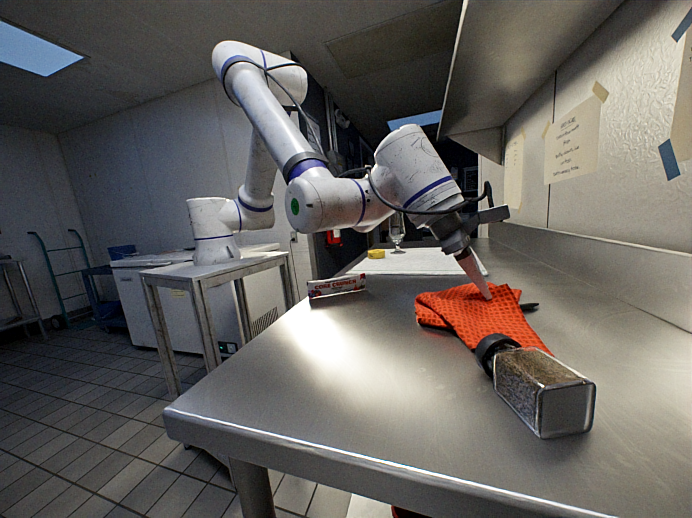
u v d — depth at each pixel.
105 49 1.754
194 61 1.971
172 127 2.464
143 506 0.937
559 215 0.637
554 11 0.415
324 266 2.456
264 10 1.558
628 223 0.423
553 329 0.346
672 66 0.340
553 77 0.641
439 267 0.729
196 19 1.576
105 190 2.975
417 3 1.617
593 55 0.492
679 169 0.336
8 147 2.685
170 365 1.090
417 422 0.218
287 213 0.440
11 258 2.420
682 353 0.273
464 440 0.197
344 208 0.423
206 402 0.268
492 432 0.202
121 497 0.977
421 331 0.375
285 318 0.474
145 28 1.607
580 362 0.274
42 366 2.073
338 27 1.759
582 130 0.527
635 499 0.150
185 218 2.660
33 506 0.975
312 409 0.244
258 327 1.914
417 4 1.625
